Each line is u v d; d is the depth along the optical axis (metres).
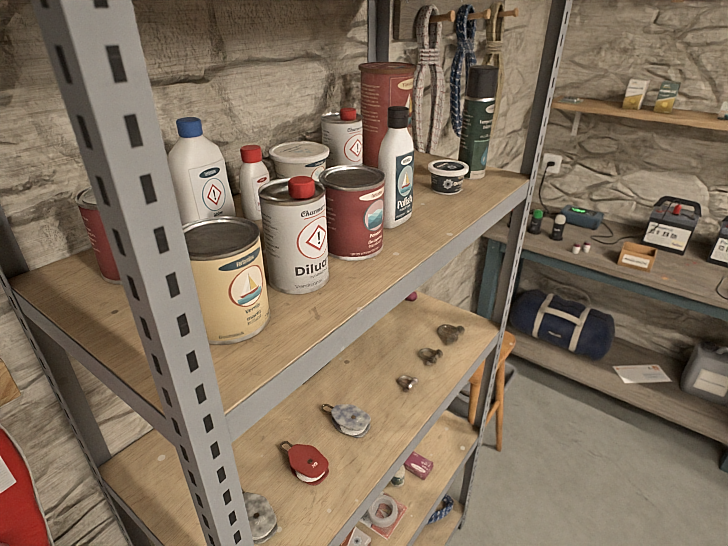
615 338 2.425
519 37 1.823
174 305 0.348
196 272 0.476
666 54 1.844
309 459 0.851
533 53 1.999
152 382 0.475
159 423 0.455
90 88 0.256
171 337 0.356
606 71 1.991
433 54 1.230
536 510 1.778
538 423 2.139
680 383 2.130
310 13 0.938
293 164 0.828
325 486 0.834
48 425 0.768
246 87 0.870
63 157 0.659
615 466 1.946
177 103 0.771
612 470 1.929
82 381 0.792
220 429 0.436
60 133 0.646
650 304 2.285
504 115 1.957
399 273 0.663
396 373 1.084
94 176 0.298
